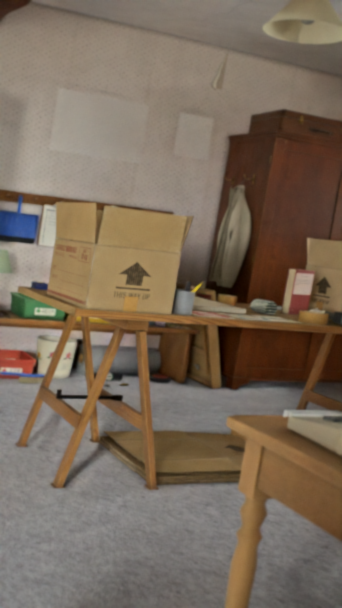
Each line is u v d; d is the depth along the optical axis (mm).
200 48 5080
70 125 4807
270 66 5313
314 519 1183
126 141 4974
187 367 5260
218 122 5219
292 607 1963
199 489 2828
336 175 4970
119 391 4451
